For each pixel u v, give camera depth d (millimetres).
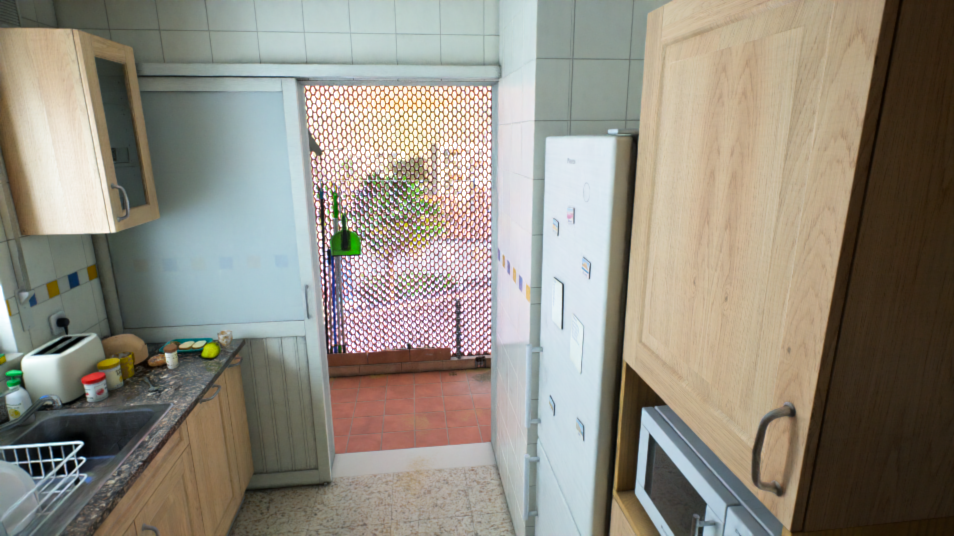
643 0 1685
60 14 2105
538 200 1810
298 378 2577
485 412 3446
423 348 4032
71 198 1864
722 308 843
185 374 2068
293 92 2235
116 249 2323
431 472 2834
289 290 2467
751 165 758
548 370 1789
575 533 1539
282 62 2251
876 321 634
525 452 2083
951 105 574
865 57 562
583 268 1365
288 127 2268
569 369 1539
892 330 640
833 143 608
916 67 557
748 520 878
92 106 1801
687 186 936
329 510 2551
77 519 1282
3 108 1767
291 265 2438
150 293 2391
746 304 781
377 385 3833
